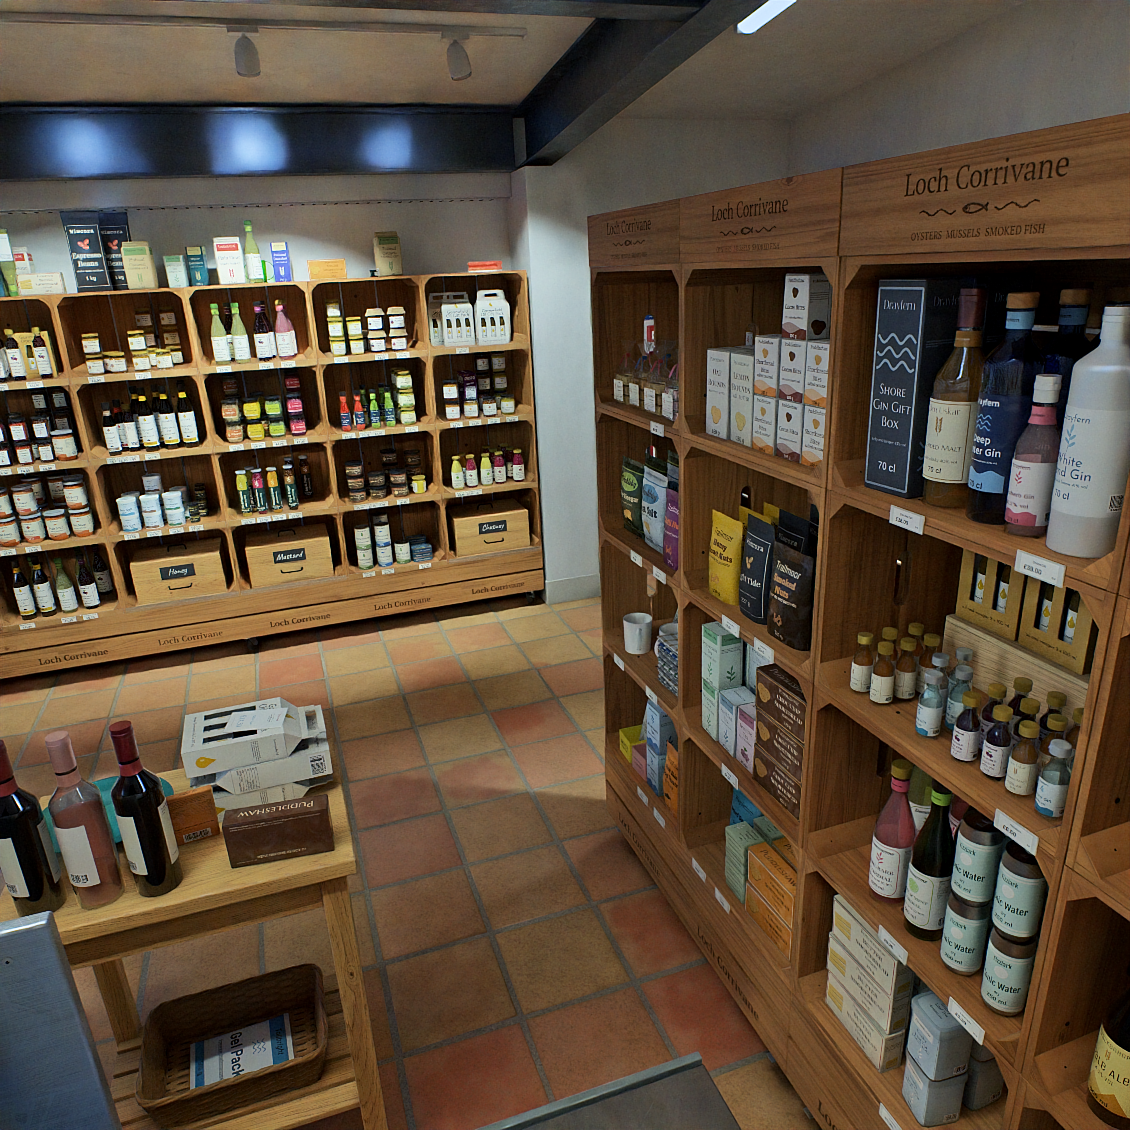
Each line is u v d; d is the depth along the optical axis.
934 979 1.275
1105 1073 1.032
